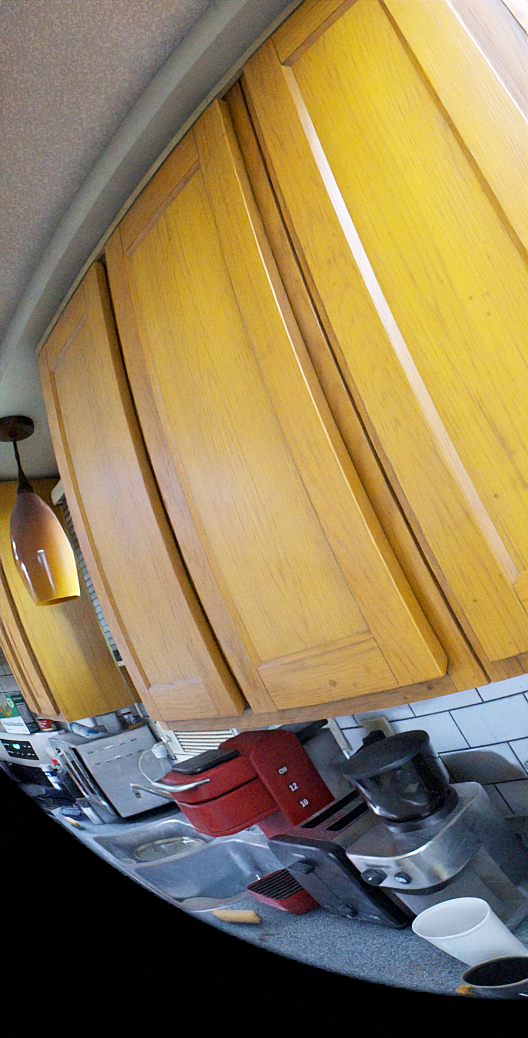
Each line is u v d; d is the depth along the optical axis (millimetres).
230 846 766
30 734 1147
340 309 526
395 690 488
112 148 705
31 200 703
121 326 711
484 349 467
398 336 501
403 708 822
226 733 947
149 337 685
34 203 712
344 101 564
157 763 1094
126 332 703
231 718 595
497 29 511
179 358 648
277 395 553
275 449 559
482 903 342
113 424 707
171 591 624
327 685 499
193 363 634
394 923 403
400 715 823
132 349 692
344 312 524
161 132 689
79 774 925
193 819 511
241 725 586
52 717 1010
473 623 438
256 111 616
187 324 646
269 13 627
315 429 527
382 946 349
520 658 439
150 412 660
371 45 558
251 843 763
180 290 659
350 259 527
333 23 588
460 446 467
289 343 552
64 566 937
